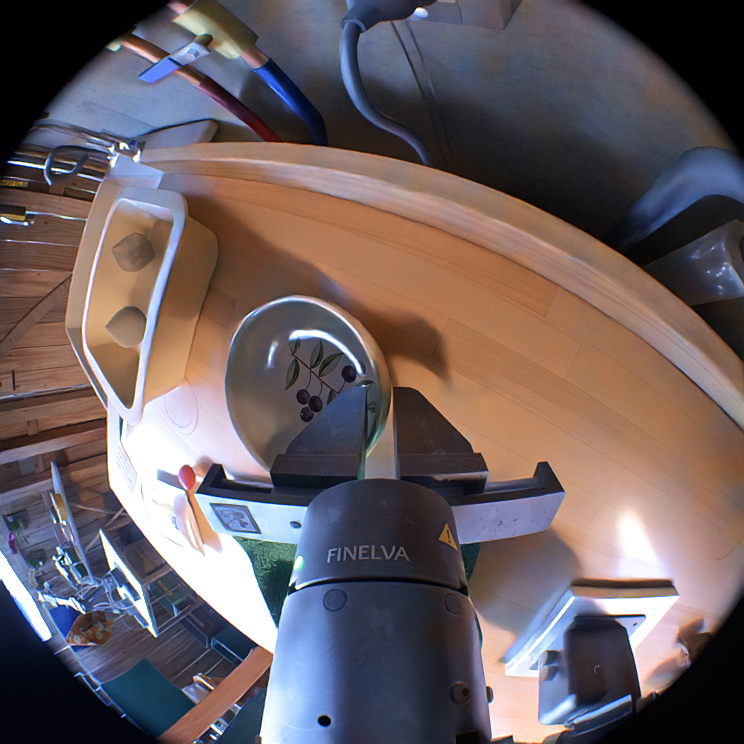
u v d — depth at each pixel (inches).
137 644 48.70
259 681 40.36
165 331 9.07
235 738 21.14
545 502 4.11
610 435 6.56
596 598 6.15
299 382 9.10
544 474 4.46
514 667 7.14
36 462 38.67
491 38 3.49
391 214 8.01
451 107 7.29
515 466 7.54
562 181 8.35
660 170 4.31
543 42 2.87
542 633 6.88
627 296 4.65
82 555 41.23
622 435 6.43
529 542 7.50
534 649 6.87
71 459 51.51
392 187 6.03
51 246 30.53
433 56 4.97
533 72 4.05
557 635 6.58
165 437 12.49
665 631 5.23
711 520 4.98
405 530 3.09
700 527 5.19
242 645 65.69
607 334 6.41
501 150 8.61
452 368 7.89
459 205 5.57
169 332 9.30
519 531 4.41
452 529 3.57
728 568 4.17
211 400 10.93
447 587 2.67
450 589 2.57
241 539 10.32
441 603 2.34
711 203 3.54
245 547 10.37
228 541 11.73
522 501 4.06
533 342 7.13
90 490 59.85
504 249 6.68
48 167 13.05
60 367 43.20
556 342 6.93
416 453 5.21
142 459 13.79
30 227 23.60
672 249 6.97
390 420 8.58
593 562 6.78
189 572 13.85
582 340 6.68
